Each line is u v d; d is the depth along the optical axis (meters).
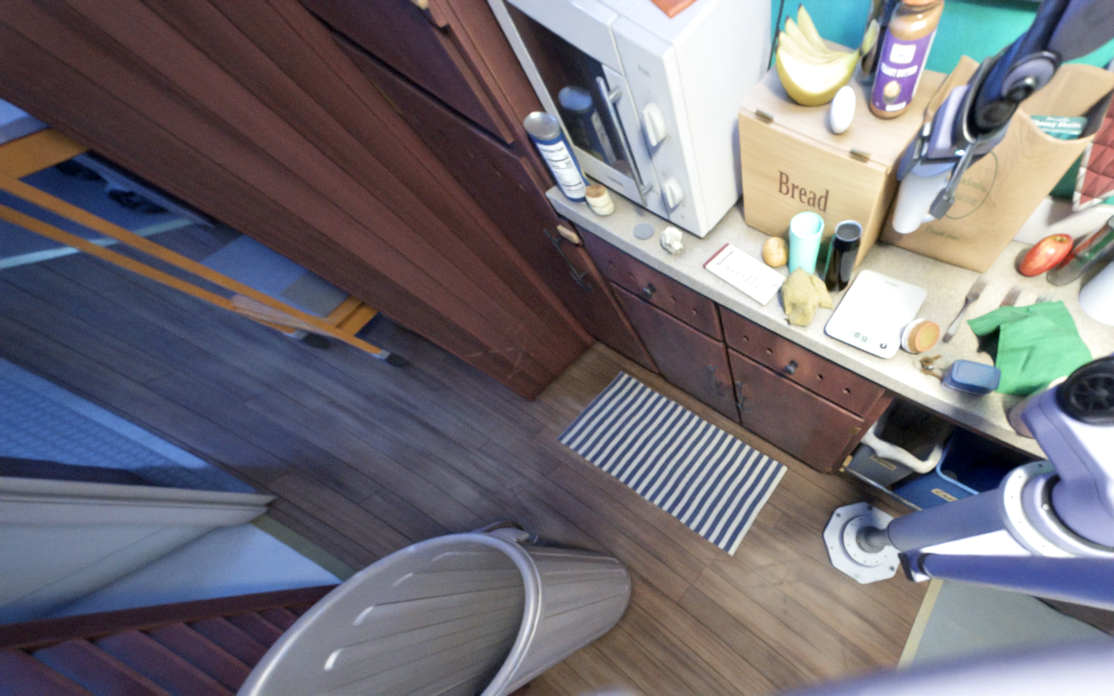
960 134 0.453
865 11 0.651
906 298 0.681
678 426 1.605
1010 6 0.580
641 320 1.158
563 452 1.571
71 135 0.833
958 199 0.646
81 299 1.860
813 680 1.204
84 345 1.777
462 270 1.233
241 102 0.901
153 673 0.901
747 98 0.636
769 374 0.932
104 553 1.383
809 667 1.218
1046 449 0.423
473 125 0.852
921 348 0.614
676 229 0.735
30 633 0.902
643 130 0.650
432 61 0.751
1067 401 0.385
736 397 1.294
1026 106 0.613
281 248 0.991
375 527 1.464
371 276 1.099
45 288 1.874
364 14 0.781
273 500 1.519
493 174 0.953
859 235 0.609
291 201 0.973
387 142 1.030
